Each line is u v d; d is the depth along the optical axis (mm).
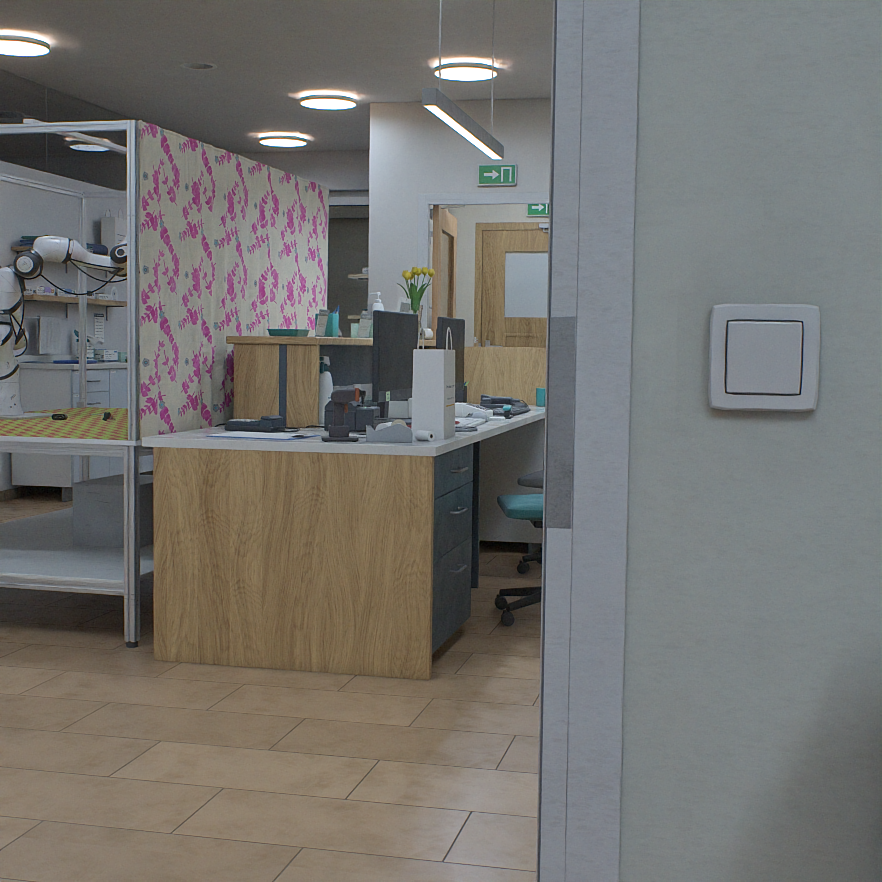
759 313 997
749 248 1004
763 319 996
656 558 1035
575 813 1058
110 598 5346
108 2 6738
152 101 9504
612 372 1028
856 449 996
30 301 8775
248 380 4922
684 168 1011
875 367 989
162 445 4260
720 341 1004
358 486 4120
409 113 9393
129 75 8584
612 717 1046
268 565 4205
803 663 1015
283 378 4890
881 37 973
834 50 981
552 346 1036
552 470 1043
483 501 6664
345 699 3877
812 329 989
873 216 982
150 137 4421
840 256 989
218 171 4967
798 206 994
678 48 1006
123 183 12286
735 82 998
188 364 4768
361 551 4132
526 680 4127
